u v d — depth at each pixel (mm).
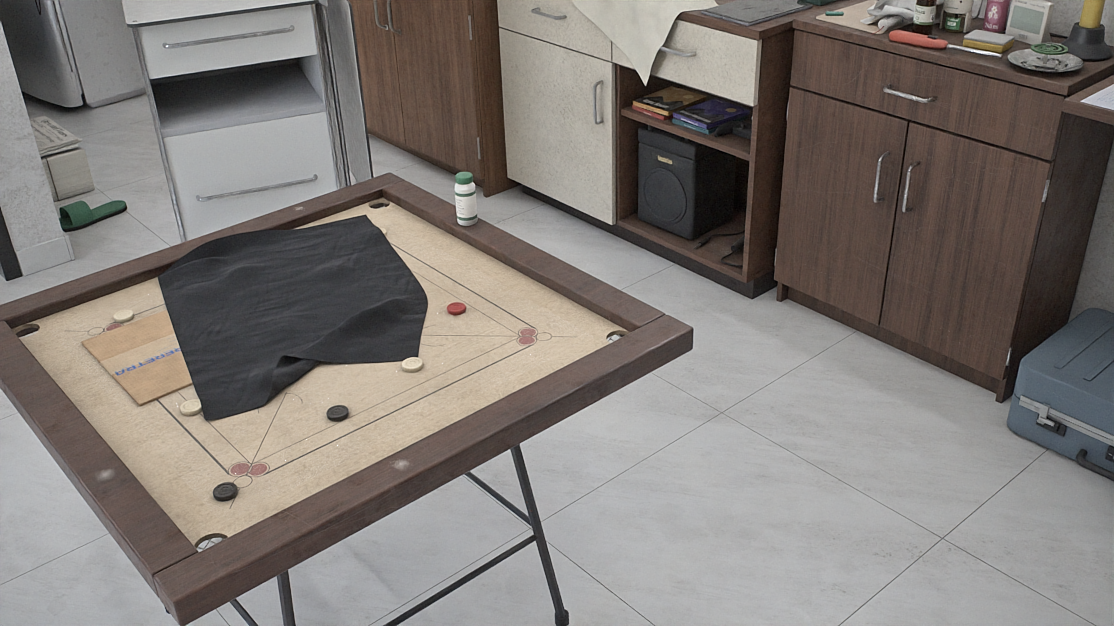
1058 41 2409
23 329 1802
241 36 2592
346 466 1449
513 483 2399
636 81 3135
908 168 2488
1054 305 2580
